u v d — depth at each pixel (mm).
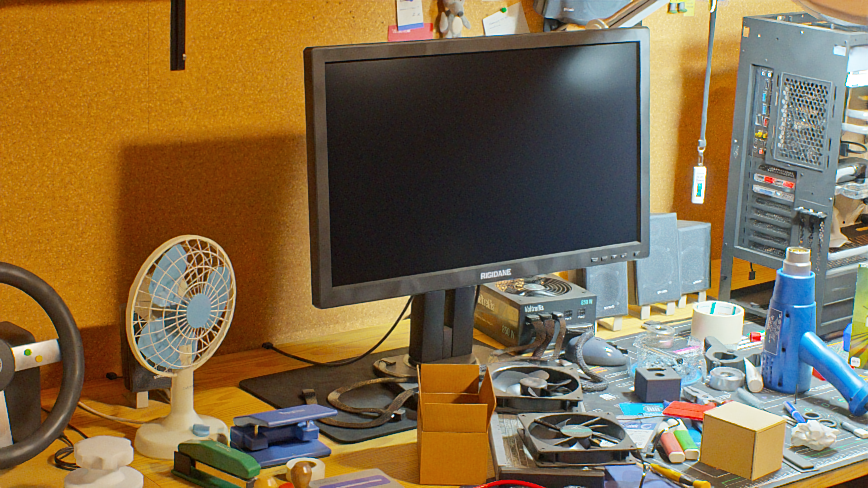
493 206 2665
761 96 3083
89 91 2641
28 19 2554
